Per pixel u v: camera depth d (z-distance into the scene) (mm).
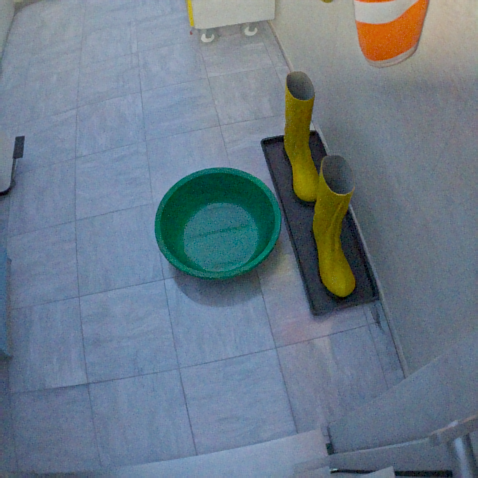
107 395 1301
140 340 1385
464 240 863
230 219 1572
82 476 1173
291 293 1453
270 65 1958
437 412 479
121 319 1418
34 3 2379
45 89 1947
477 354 375
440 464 441
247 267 1356
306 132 1492
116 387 1313
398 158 1104
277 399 1296
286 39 1896
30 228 1583
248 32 2023
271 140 1721
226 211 1587
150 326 1407
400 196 1145
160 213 1452
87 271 1498
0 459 1181
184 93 1881
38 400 1285
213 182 1554
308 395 1299
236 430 1253
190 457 1214
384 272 1374
